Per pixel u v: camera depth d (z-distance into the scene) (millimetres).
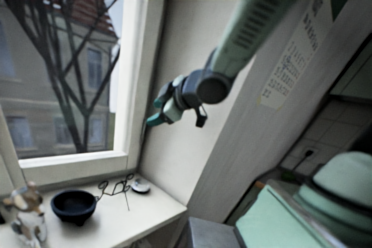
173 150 605
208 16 403
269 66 421
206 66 311
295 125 1023
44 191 564
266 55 384
